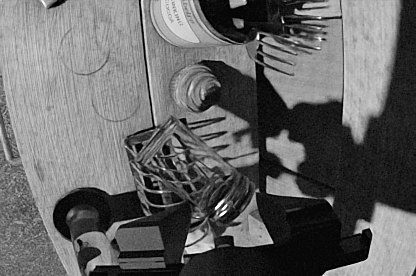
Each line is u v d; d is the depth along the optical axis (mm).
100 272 150
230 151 449
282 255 148
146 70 353
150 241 156
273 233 185
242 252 125
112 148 344
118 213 368
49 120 292
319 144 437
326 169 435
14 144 944
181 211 200
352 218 282
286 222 151
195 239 407
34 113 280
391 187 233
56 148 304
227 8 315
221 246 130
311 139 450
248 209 506
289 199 169
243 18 324
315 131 438
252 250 128
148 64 343
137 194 378
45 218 311
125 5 306
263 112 539
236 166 464
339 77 372
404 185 219
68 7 271
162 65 353
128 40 321
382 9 197
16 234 1006
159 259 150
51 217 316
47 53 272
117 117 338
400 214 227
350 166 274
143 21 325
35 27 256
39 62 270
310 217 147
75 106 306
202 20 241
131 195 373
